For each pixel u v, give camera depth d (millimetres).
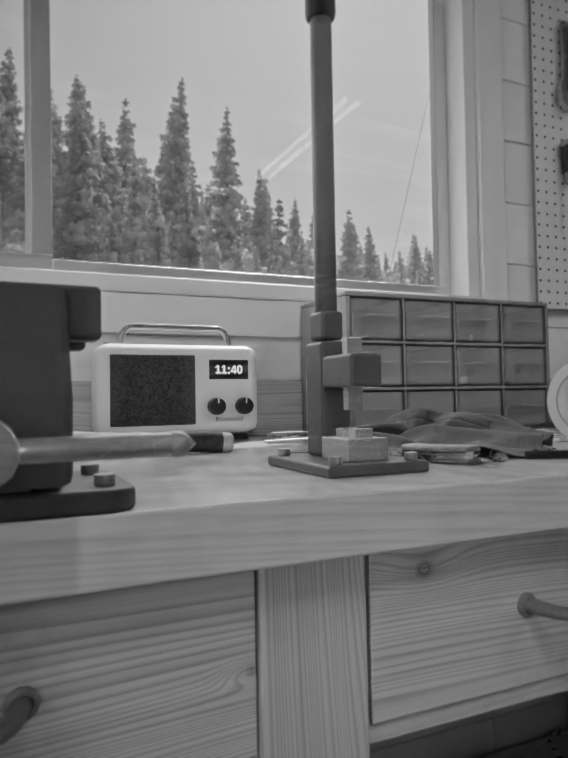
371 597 489
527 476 510
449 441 782
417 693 502
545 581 561
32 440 259
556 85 1477
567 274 1469
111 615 409
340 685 475
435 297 1101
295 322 1193
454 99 1424
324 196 616
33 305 299
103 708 405
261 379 1173
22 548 353
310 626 466
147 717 416
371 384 555
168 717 422
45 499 359
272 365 1183
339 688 474
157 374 973
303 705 462
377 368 558
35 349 292
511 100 1451
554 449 716
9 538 350
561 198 1471
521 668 546
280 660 456
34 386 282
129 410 954
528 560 554
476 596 530
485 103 1404
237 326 1145
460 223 1405
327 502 431
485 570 534
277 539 415
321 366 599
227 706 438
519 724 1389
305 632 465
